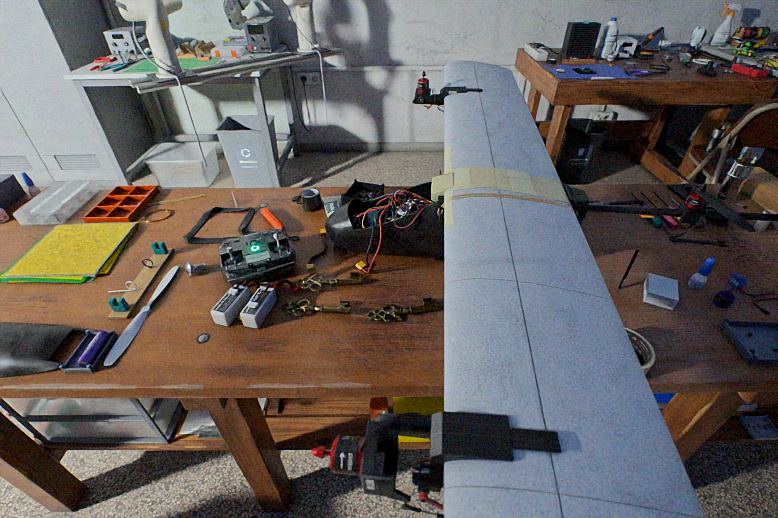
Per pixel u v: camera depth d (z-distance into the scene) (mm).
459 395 429
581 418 405
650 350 627
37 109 2289
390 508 1126
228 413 787
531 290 540
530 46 2352
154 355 668
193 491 1164
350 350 674
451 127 970
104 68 2044
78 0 2214
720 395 758
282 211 1019
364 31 2511
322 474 1200
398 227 784
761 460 1216
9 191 1051
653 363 648
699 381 621
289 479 1189
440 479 391
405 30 2509
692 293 774
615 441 392
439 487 388
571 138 2357
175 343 688
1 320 732
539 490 350
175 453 1251
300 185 2609
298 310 747
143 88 1720
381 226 798
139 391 626
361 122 2877
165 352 673
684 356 658
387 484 369
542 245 621
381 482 367
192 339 695
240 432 834
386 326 715
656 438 403
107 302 767
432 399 1116
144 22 2469
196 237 921
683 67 2123
